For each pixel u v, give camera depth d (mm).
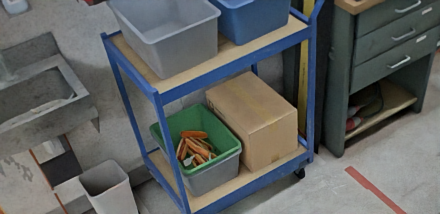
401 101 2759
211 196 2289
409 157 2624
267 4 1807
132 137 2476
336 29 2156
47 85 1956
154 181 2697
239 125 2218
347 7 2016
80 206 2563
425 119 2799
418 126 2769
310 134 2332
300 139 2458
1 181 2225
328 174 2603
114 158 2496
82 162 2403
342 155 2670
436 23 2363
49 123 1771
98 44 2072
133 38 1812
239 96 2349
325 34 2198
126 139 2463
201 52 1789
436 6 2282
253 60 1851
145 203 2600
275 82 2787
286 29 1919
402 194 2468
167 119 2365
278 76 2771
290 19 1962
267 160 2357
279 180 2610
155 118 2480
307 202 2495
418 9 2229
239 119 2243
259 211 2489
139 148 2456
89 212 2598
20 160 2211
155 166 2437
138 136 2384
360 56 2208
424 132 2733
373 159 2641
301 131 2611
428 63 2575
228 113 2278
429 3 2242
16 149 1764
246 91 2370
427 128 2751
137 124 2442
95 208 2386
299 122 2658
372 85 2874
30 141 1774
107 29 2052
